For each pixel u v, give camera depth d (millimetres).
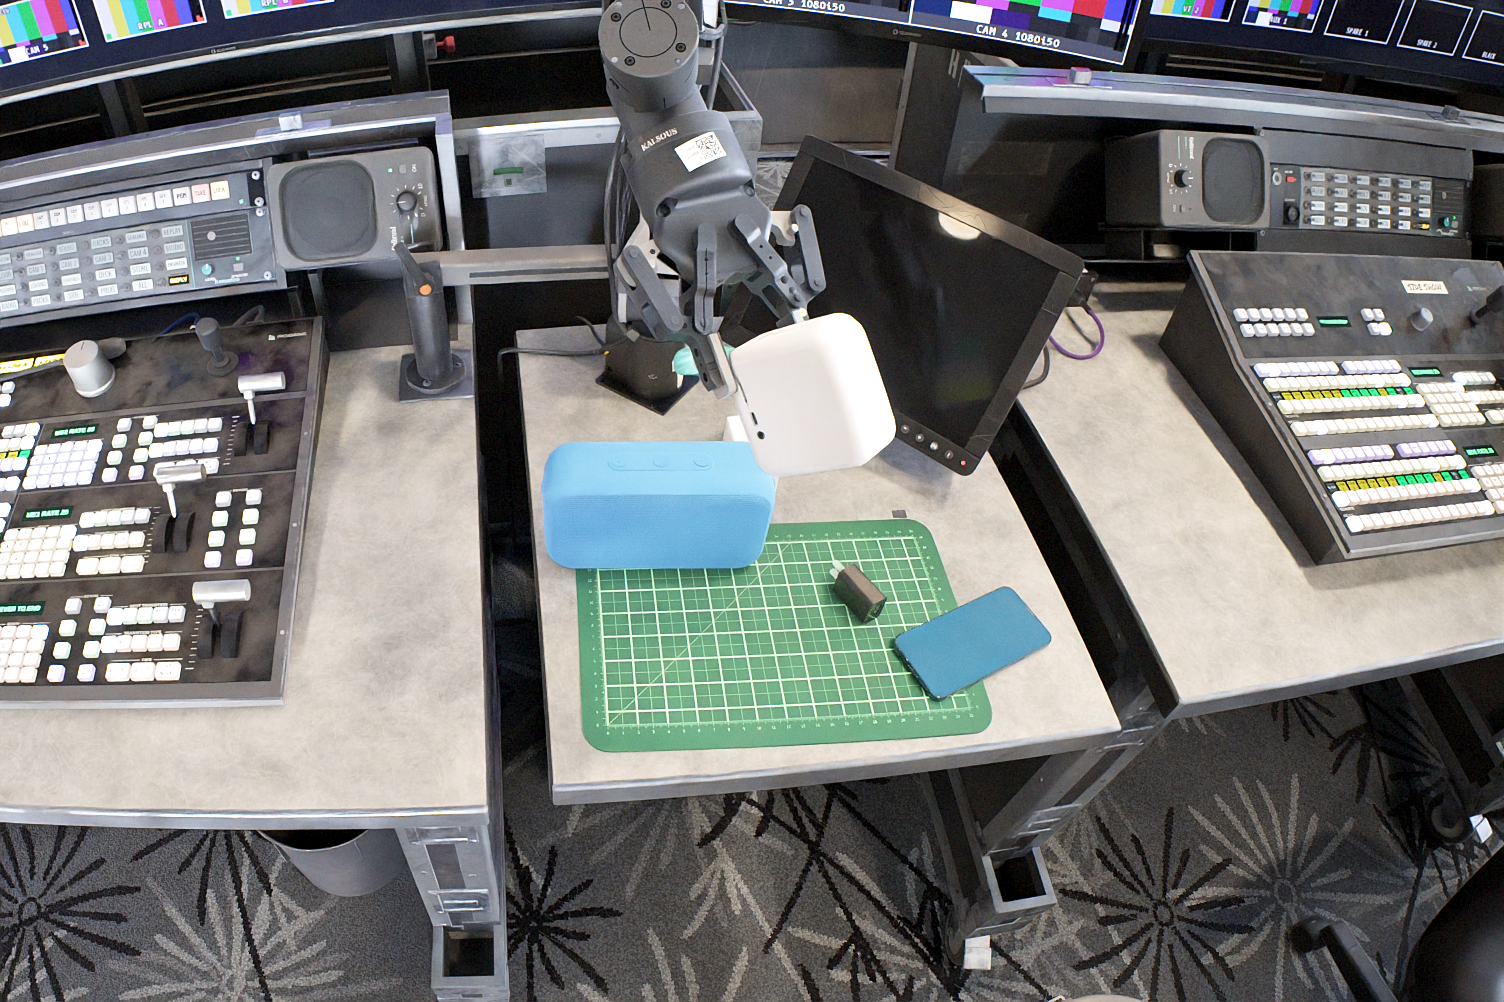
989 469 857
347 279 1224
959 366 793
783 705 719
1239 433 813
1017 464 955
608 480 760
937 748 670
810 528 839
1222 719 1317
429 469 964
